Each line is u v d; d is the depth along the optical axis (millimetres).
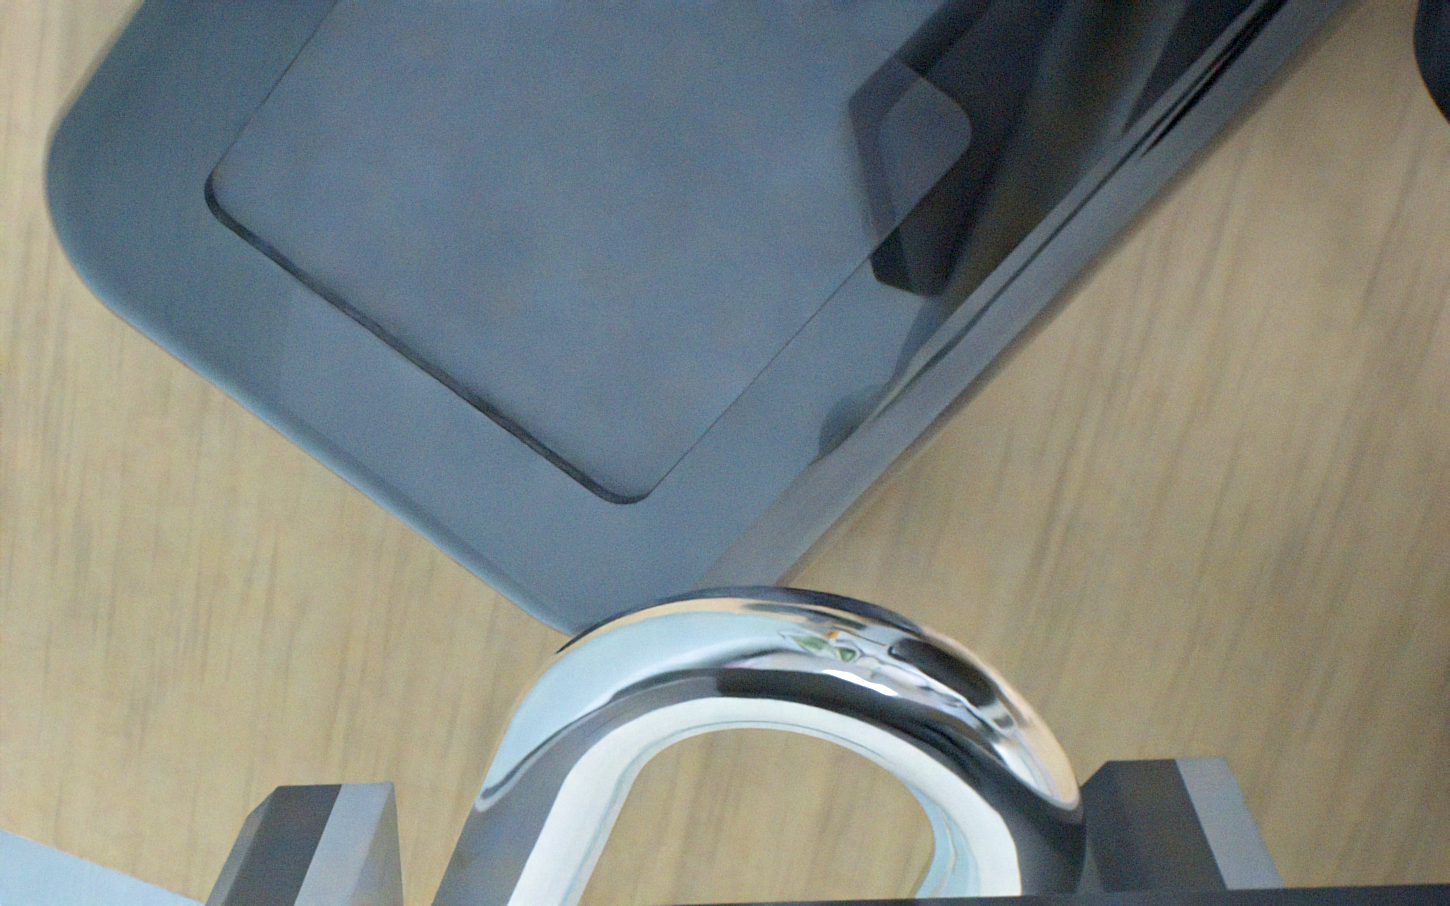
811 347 285
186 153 297
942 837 232
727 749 329
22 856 596
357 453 307
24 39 316
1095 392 296
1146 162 267
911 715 226
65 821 365
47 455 340
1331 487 293
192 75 292
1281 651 303
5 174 324
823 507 294
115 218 303
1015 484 304
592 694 231
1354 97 275
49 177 304
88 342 331
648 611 230
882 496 309
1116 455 299
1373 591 297
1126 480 300
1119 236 273
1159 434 296
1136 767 248
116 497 340
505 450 301
